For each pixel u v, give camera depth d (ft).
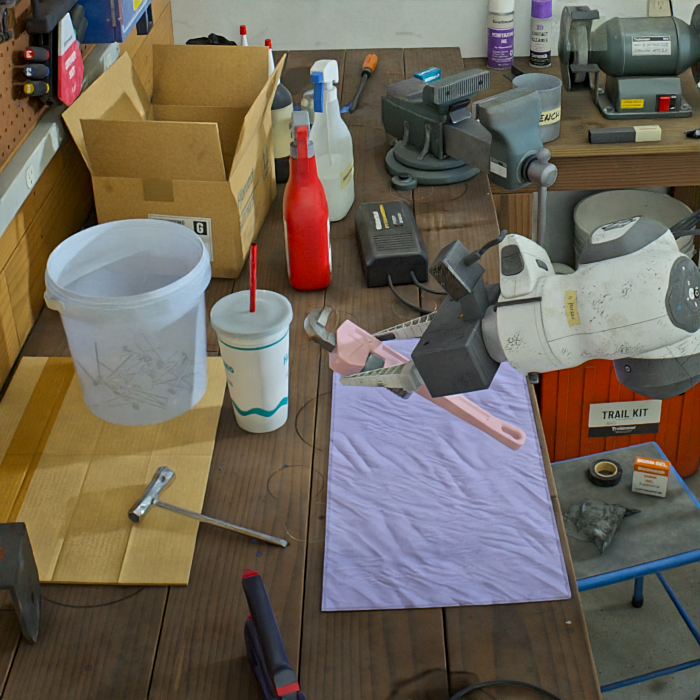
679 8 8.986
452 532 3.730
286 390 4.290
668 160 7.387
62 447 4.088
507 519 3.795
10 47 4.783
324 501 3.881
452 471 4.050
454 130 6.370
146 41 7.684
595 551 5.621
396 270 5.343
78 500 3.802
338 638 3.254
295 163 5.167
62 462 4.002
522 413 4.397
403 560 3.593
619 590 7.199
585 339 3.086
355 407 4.427
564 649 3.216
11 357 4.601
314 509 3.838
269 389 4.185
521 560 3.596
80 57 5.392
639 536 5.725
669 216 9.000
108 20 5.665
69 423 4.236
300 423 4.325
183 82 6.158
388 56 8.672
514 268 3.286
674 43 7.618
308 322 3.538
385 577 3.514
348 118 7.446
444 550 3.642
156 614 3.313
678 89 7.675
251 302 4.164
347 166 6.007
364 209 5.770
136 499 3.828
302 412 4.395
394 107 6.701
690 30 7.714
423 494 3.923
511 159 5.987
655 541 5.683
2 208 4.364
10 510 3.721
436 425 4.320
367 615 3.352
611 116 7.681
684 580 7.270
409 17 8.827
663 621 6.909
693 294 3.088
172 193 5.259
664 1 8.928
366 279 5.369
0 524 3.245
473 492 3.935
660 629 6.841
